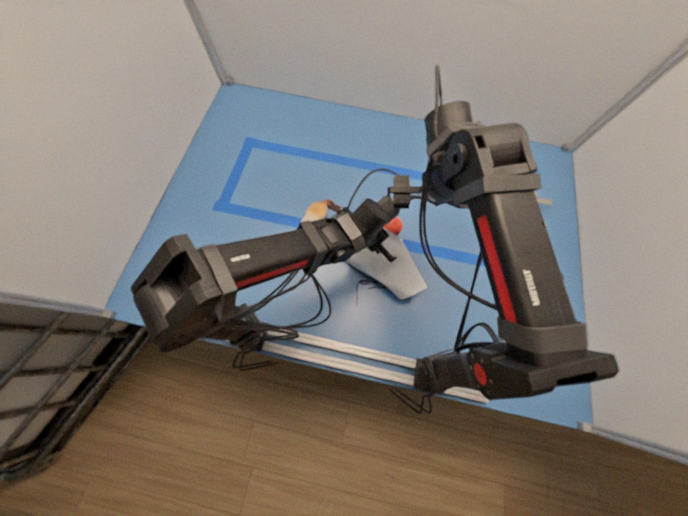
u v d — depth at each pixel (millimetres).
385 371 661
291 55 846
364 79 868
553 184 885
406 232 810
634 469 1297
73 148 562
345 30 747
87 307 645
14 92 457
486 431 1331
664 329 551
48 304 564
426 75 813
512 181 271
